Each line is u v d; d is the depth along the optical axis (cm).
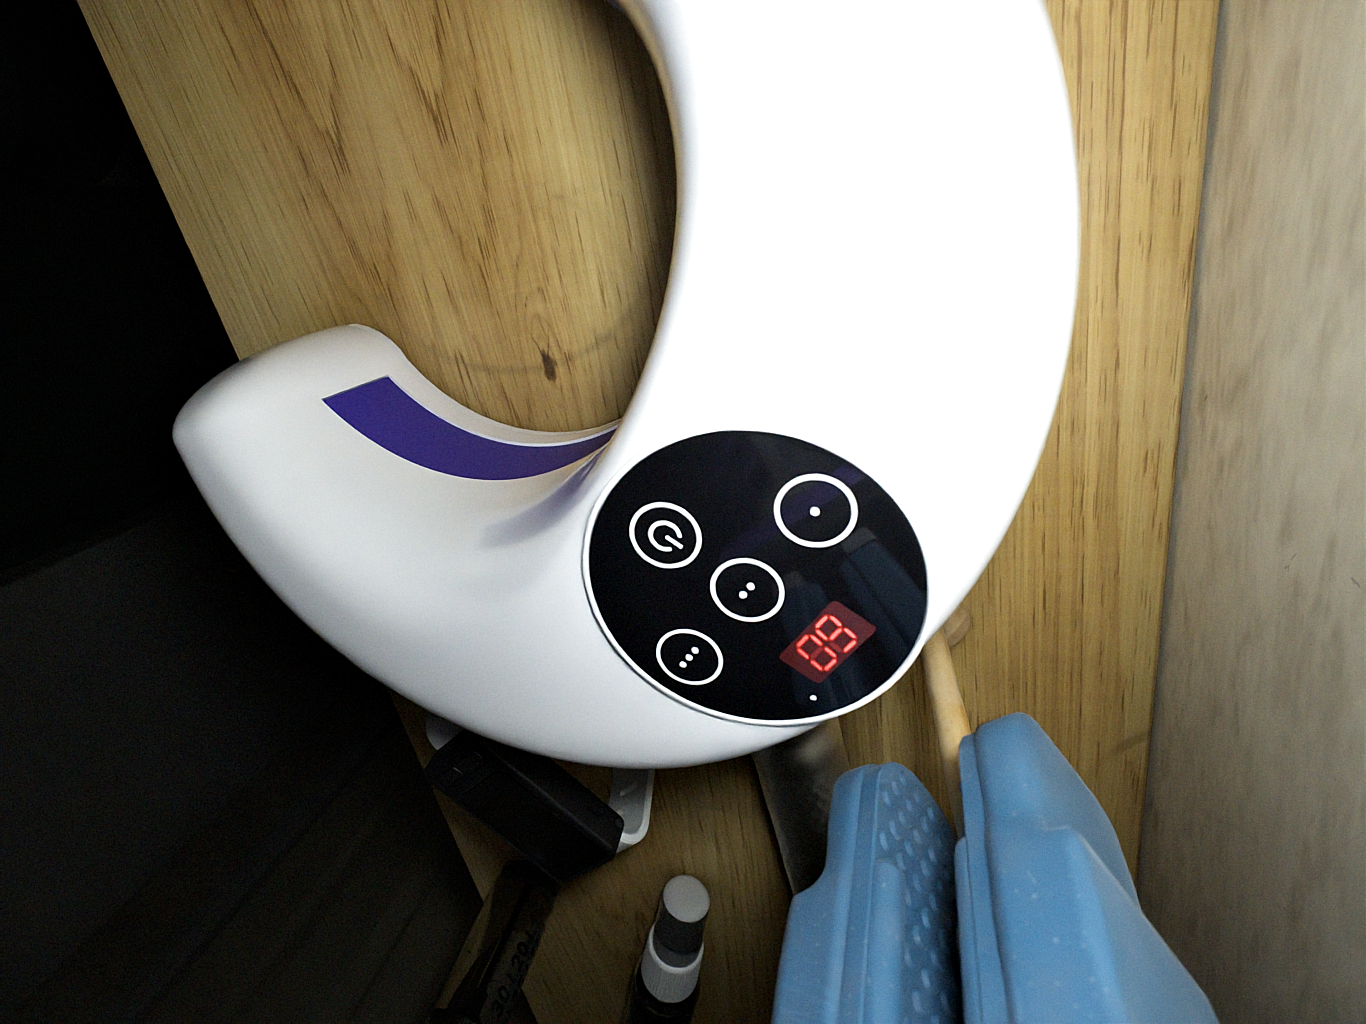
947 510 7.9
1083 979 5.8
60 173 53.3
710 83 7.5
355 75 16.4
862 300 7.4
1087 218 13.7
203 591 116.4
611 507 9.0
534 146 16.0
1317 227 10.2
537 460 16.6
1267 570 12.4
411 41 15.7
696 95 7.7
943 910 9.3
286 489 14.1
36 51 46.2
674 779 23.9
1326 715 11.1
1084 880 6.6
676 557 9.1
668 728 10.7
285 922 91.0
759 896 25.4
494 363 18.7
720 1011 29.3
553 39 14.9
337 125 17.1
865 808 9.8
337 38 16.1
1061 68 7.0
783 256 7.5
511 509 13.4
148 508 117.2
